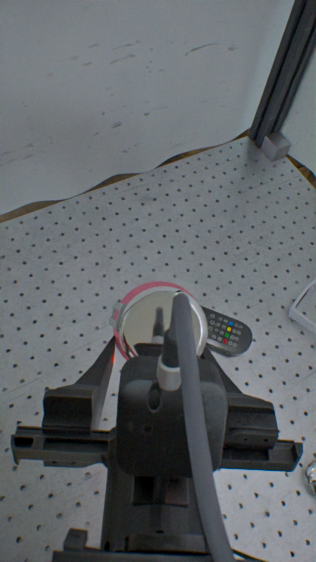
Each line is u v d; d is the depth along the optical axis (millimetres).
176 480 247
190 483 250
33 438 284
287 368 715
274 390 695
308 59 800
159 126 805
